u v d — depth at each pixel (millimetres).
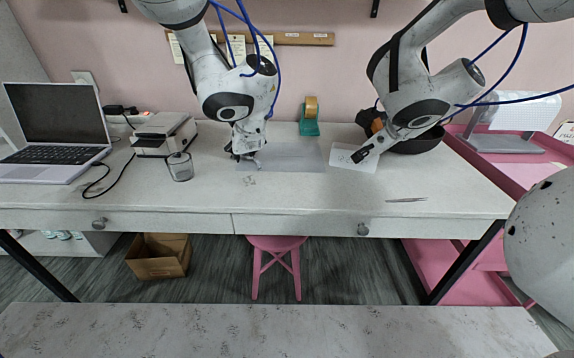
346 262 1324
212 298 1144
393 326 388
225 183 677
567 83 973
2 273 1234
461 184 692
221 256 1343
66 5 841
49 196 617
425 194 650
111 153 809
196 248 1385
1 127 832
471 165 783
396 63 424
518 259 131
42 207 603
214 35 867
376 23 859
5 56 839
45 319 388
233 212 603
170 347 358
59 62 955
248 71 454
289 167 753
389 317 400
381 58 450
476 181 706
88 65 960
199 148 850
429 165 778
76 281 1204
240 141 642
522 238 129
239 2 251
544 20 277
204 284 1202
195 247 1391
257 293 1122
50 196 617
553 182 128
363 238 1469
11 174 667
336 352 357
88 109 763
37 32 893
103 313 397
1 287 1172
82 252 1271
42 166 704
